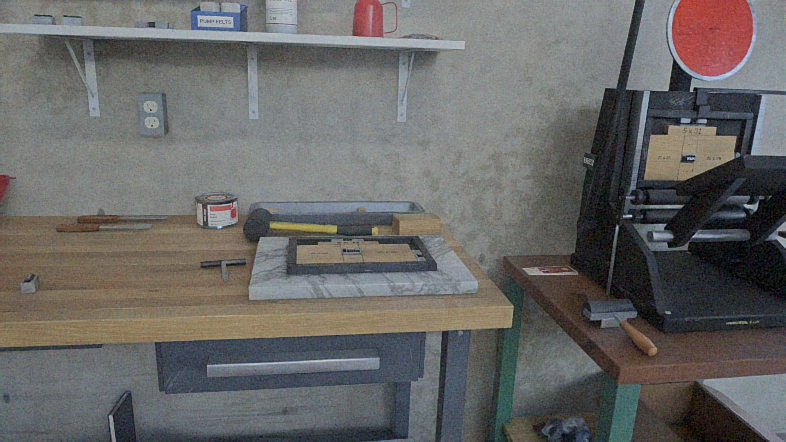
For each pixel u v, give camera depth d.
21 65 1.379
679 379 1.077
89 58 1.396
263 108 1.498
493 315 1.010
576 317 1.256
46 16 1.206
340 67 1.501
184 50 1.430
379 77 1.524
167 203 1.524
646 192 1.333
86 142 1.451
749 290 1.354
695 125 1.340
